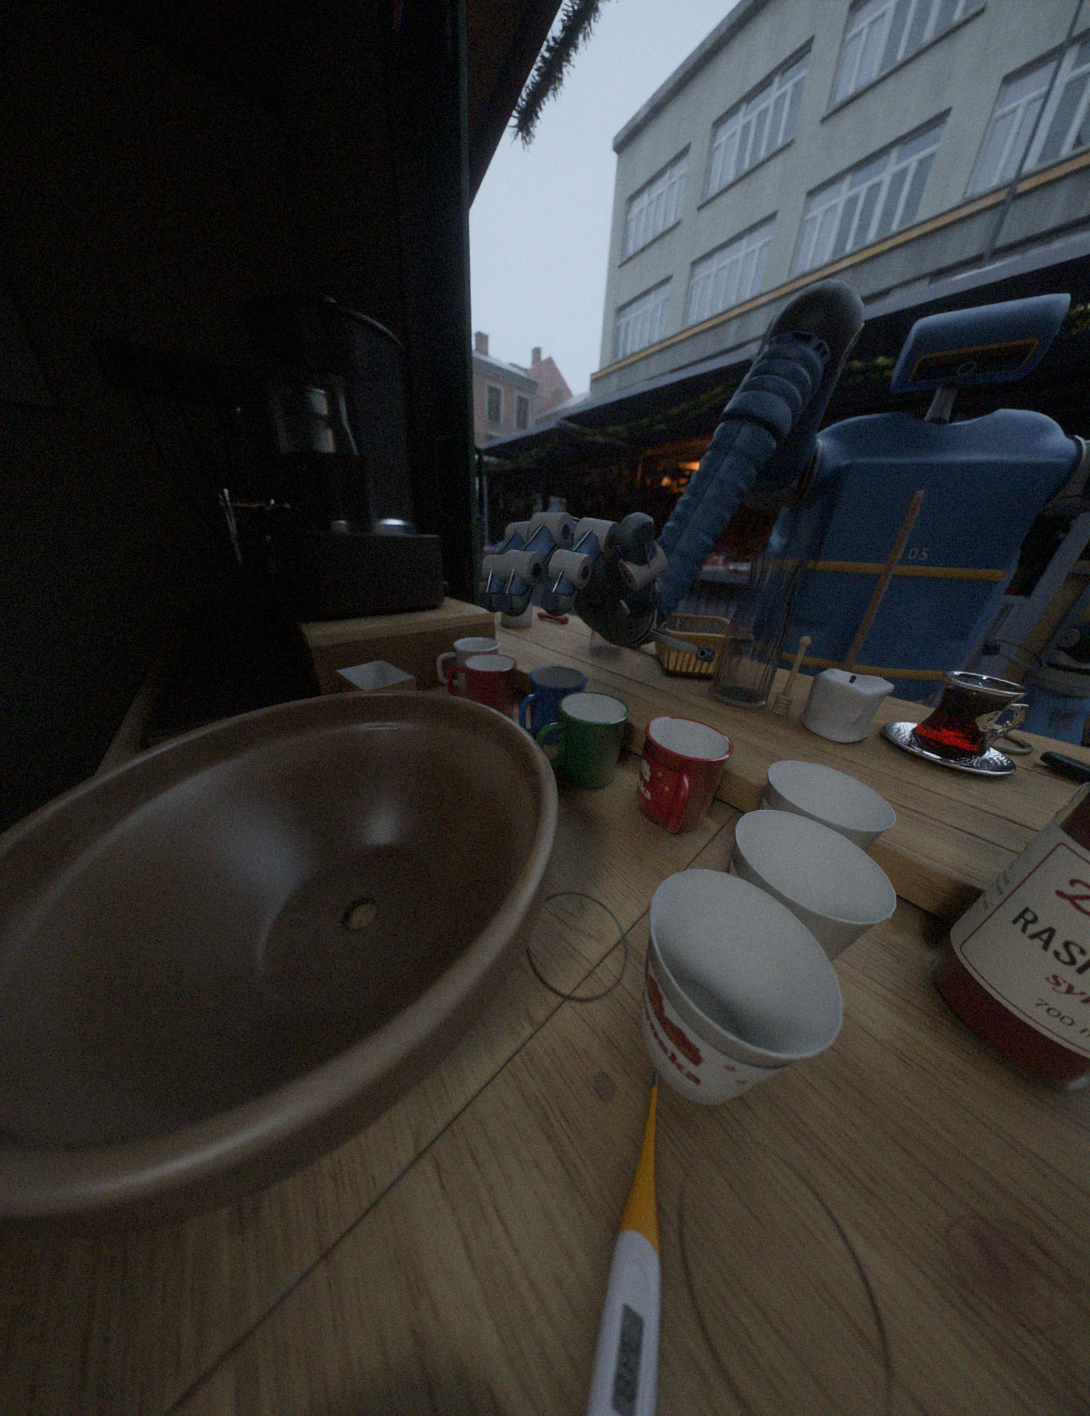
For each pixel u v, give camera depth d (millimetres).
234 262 932
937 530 693
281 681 592
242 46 776
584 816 354
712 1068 144
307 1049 160
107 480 923
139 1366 106
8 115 664
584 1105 170
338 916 243
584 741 362
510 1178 148
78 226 763
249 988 195
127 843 197
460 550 852
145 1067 133
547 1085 176
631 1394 102
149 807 214
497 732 281
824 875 225
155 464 969
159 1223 82
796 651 851
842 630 798
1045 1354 112
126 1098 116
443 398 750
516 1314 120
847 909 208
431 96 554
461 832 284
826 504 770
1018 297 1345
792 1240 135
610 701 409
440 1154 154
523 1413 104
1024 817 299
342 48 609
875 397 2243
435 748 317
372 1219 137
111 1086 119
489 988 123
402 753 321
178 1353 109
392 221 619
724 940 198
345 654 519
